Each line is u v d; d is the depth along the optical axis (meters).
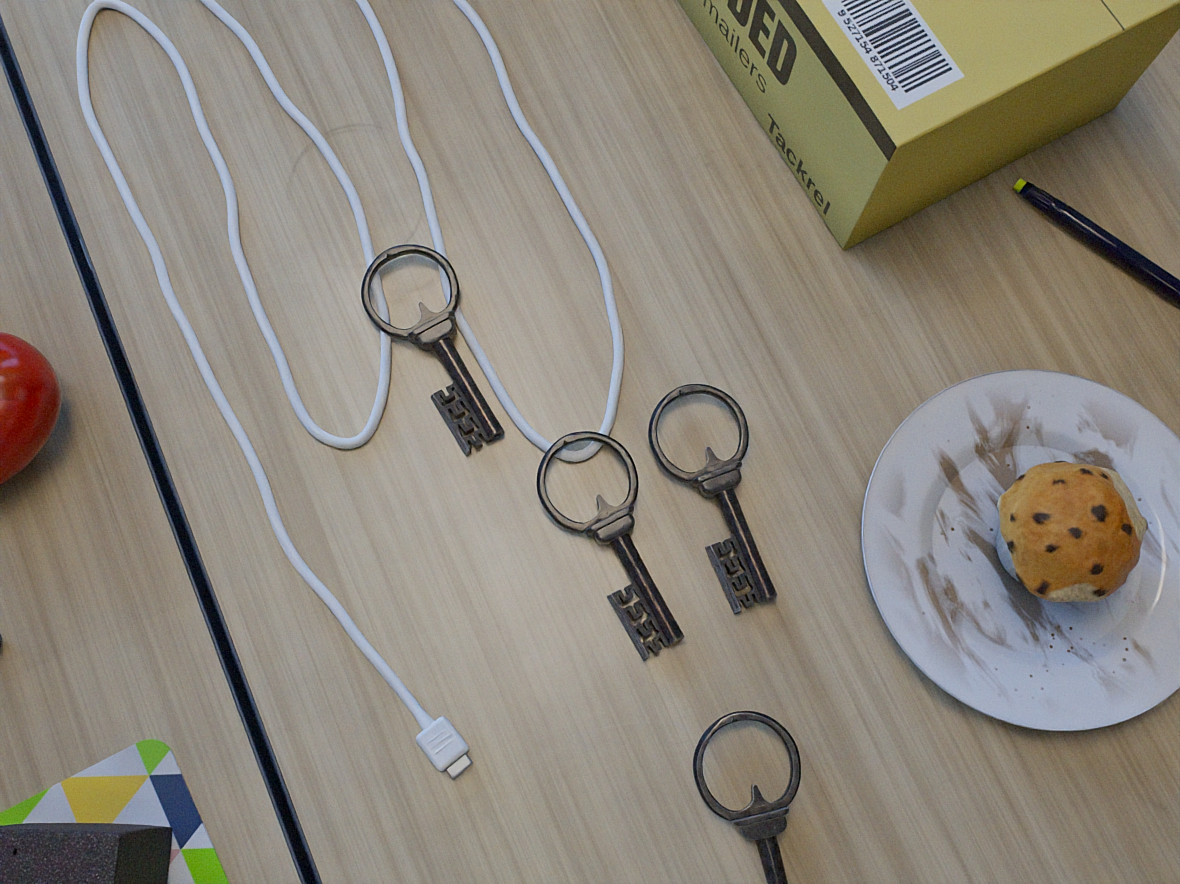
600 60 0.726
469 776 0.614
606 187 0.704
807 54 0.618
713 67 0.727
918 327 0.685
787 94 0.661
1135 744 0.626
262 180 0.700
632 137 0.713
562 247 0.693
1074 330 0.687
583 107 0.718
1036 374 0.662
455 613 0.636
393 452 0.659
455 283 0.674
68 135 0.705
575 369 0.674
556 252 0.692
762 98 0.693
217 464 0.654
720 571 0.637
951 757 0.622
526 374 0.672
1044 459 0.662
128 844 0.541
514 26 0.731
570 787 0.614
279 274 0.685
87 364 0.668
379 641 0.631
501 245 0.693
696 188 0.705
